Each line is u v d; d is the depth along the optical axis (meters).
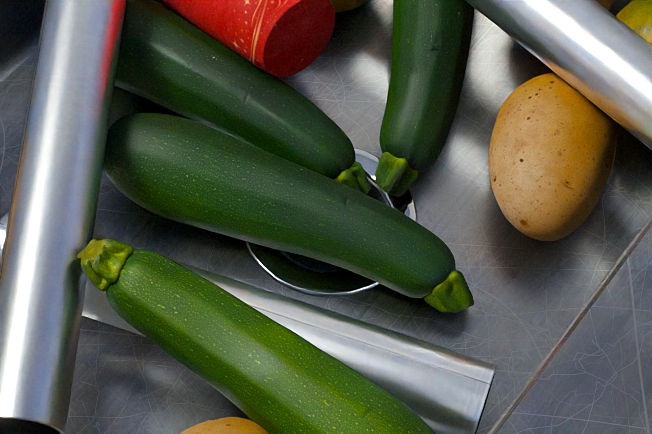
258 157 0.682
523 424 0.477
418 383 0.629
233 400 0.614
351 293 0.694
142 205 0.694
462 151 0.738
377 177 0.712
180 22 0.729
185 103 0.719
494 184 0.685
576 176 0.672
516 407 0.481
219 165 0.676
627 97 0.657
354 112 0.750
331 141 0.702
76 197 0.636
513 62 0.767
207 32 0.727
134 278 0.614
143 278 0.614
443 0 0.734
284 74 0.718
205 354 0.608
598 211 0.719
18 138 0.742
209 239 0.711
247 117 0.705
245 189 0.673
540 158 0.671
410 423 0.596
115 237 0.712
